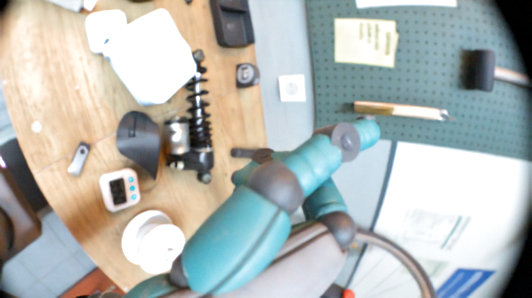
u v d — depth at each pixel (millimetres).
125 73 222
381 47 362
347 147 58
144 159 280
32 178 435
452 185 385
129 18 237
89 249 226
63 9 140
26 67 123
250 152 570
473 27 190
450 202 402
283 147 695
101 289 665
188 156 353
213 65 433
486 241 324
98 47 196
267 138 717
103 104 239
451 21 222
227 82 487
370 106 399
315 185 56
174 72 253
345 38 402
